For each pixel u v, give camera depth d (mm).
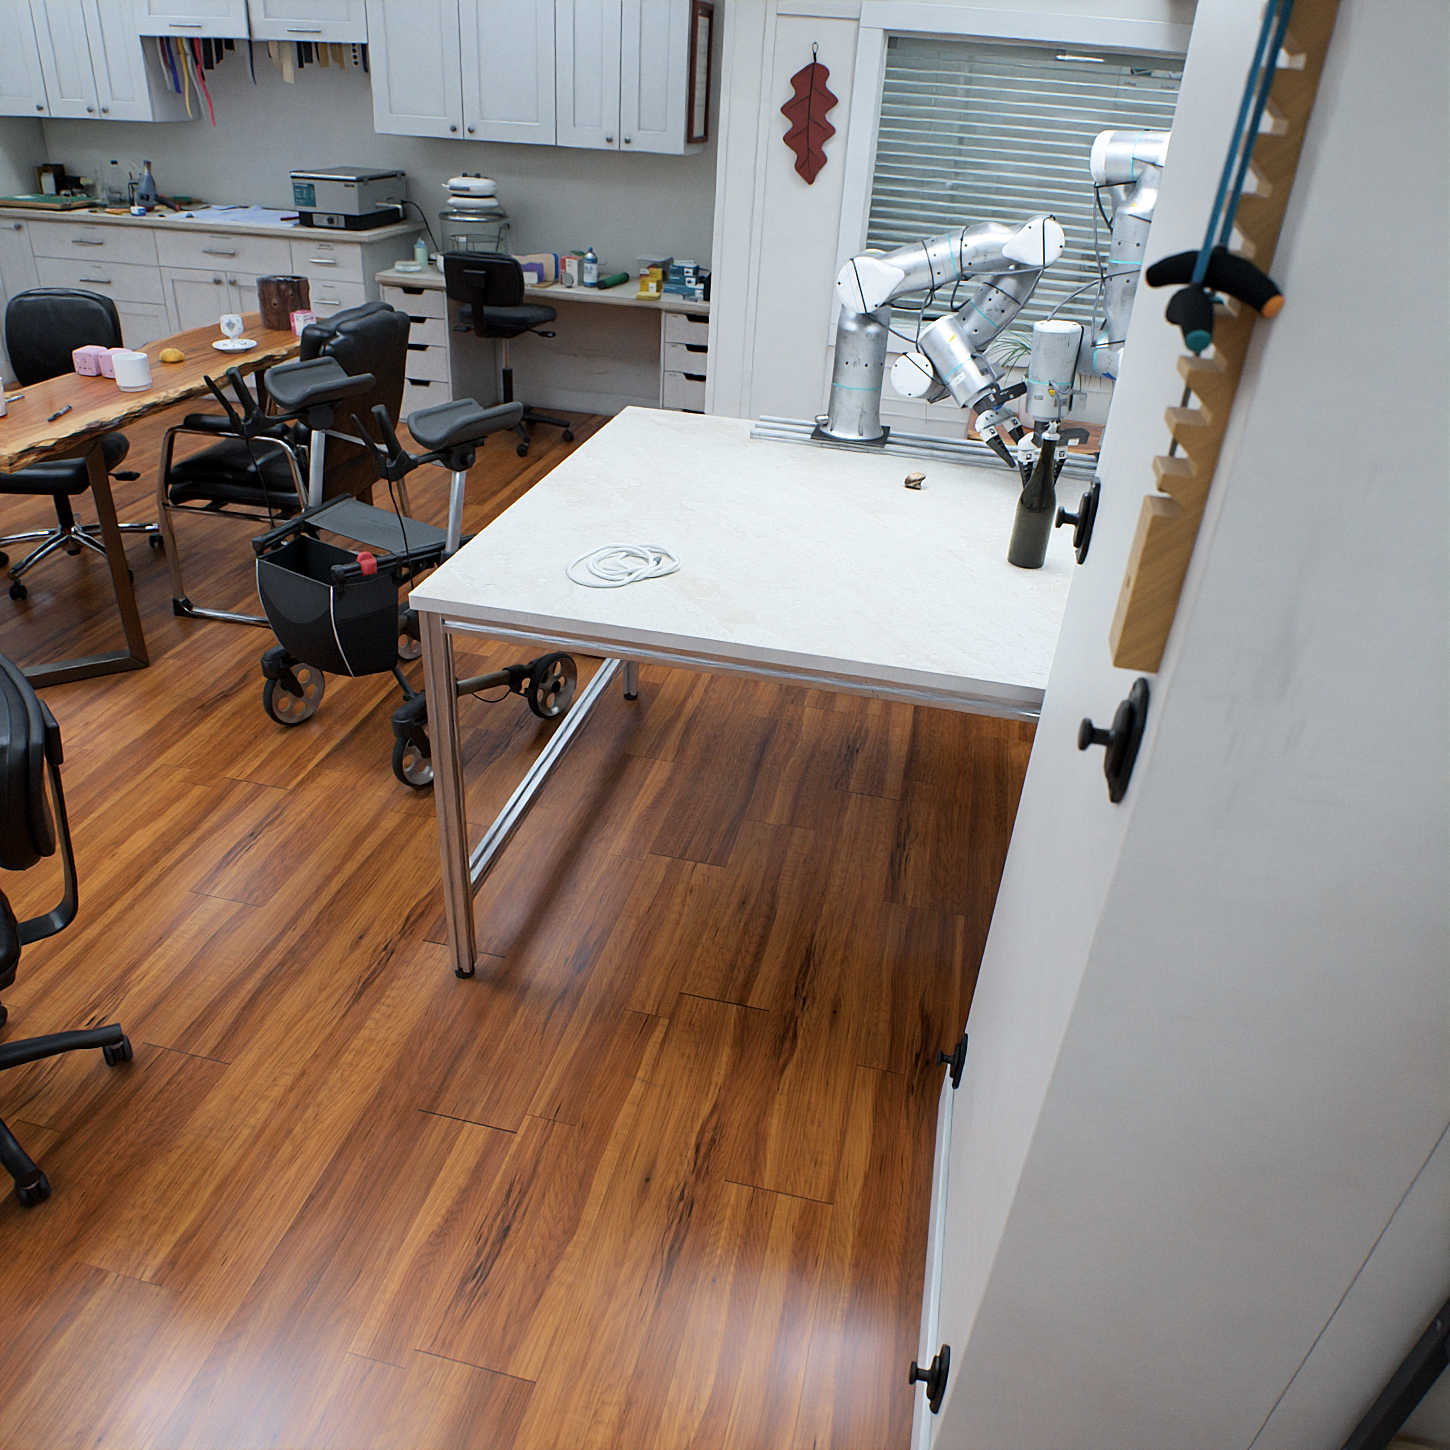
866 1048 2214
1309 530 765
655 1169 1939
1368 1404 1209
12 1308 1635
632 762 3065
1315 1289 1134
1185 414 813
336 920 2439
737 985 2345
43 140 5931
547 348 5938
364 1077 2071
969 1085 1755
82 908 2415
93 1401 1529
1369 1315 1137
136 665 3331
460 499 2675
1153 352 1145
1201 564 799
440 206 5684
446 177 5605
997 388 2443
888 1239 1846
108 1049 2025
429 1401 1570
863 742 3232
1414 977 923
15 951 1694
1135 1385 1276
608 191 5475
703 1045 2195
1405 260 672
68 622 3582
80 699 3173
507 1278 1744
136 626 3279
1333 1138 1028
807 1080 2134
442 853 2148
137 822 2694
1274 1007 969
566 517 2215
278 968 2301
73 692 3204
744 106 3410
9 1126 1916
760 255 3620
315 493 2918
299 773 2920
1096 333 2349
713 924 2508
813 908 2577
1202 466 803
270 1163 1895
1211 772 872
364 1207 1835
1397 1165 1028
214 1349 1610
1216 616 810
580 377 5979
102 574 3915
